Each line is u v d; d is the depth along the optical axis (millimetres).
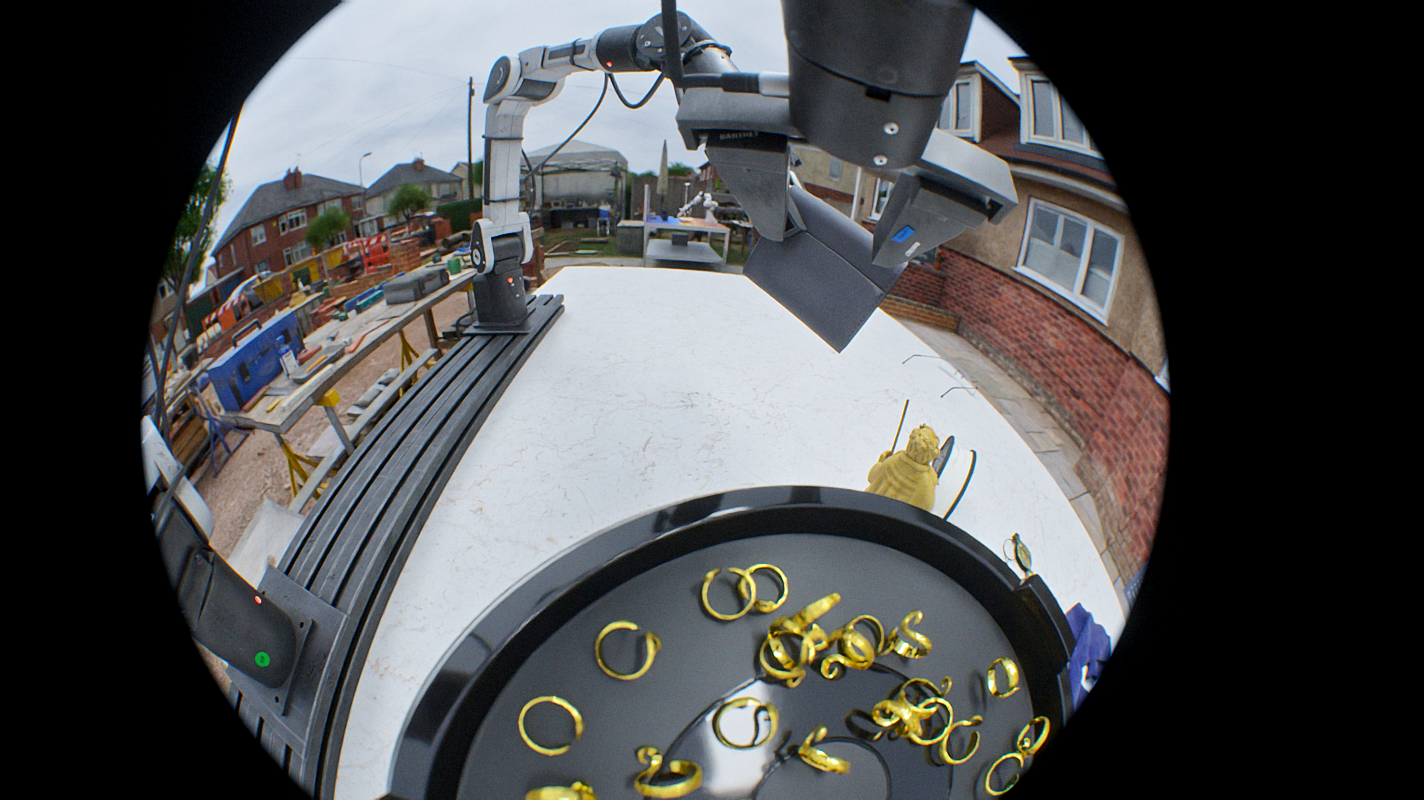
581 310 719
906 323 3944
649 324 663
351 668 129
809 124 81
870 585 116
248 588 81
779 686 89
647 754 70
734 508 125
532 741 65
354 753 80
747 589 119
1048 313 2138
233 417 521
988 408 496
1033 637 58
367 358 2482
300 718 61
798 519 131
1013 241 2480
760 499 129
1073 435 1822
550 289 857
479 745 61
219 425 1112
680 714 82
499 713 72
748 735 75
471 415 357
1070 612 129
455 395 368
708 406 443
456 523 272
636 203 10296
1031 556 216
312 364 776
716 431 402
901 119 56
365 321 1103
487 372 413
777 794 55
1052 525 241
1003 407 2259
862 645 82
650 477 338
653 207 10381
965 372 2802
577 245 6820
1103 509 920
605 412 422
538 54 230
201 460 1004
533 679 84
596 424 402
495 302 507
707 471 348
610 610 109
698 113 102
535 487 318
